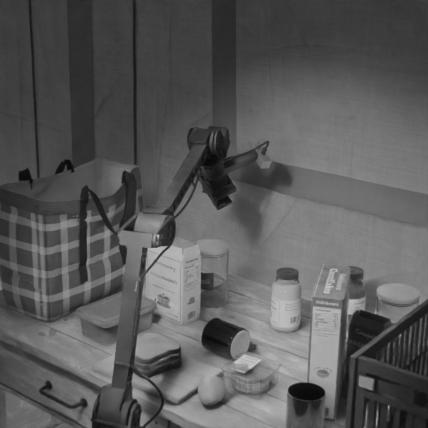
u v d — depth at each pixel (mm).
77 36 2962
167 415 1956
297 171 2485
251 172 2606
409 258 2340
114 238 2465
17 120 3284
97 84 2957
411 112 2223
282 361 2171
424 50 2163
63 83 3067
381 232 2375
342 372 2009
